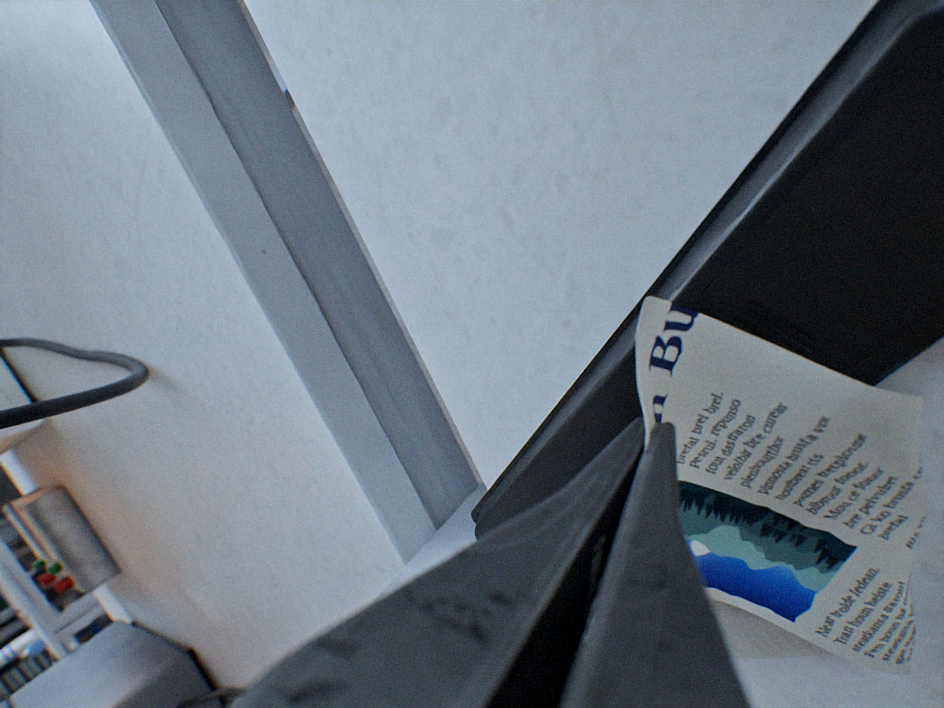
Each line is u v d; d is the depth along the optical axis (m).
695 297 0.089
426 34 0.116
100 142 0.214
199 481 0.323
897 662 0.104
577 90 0.104
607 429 0.111
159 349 0.270
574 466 0.121
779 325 0.084
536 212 0.120
